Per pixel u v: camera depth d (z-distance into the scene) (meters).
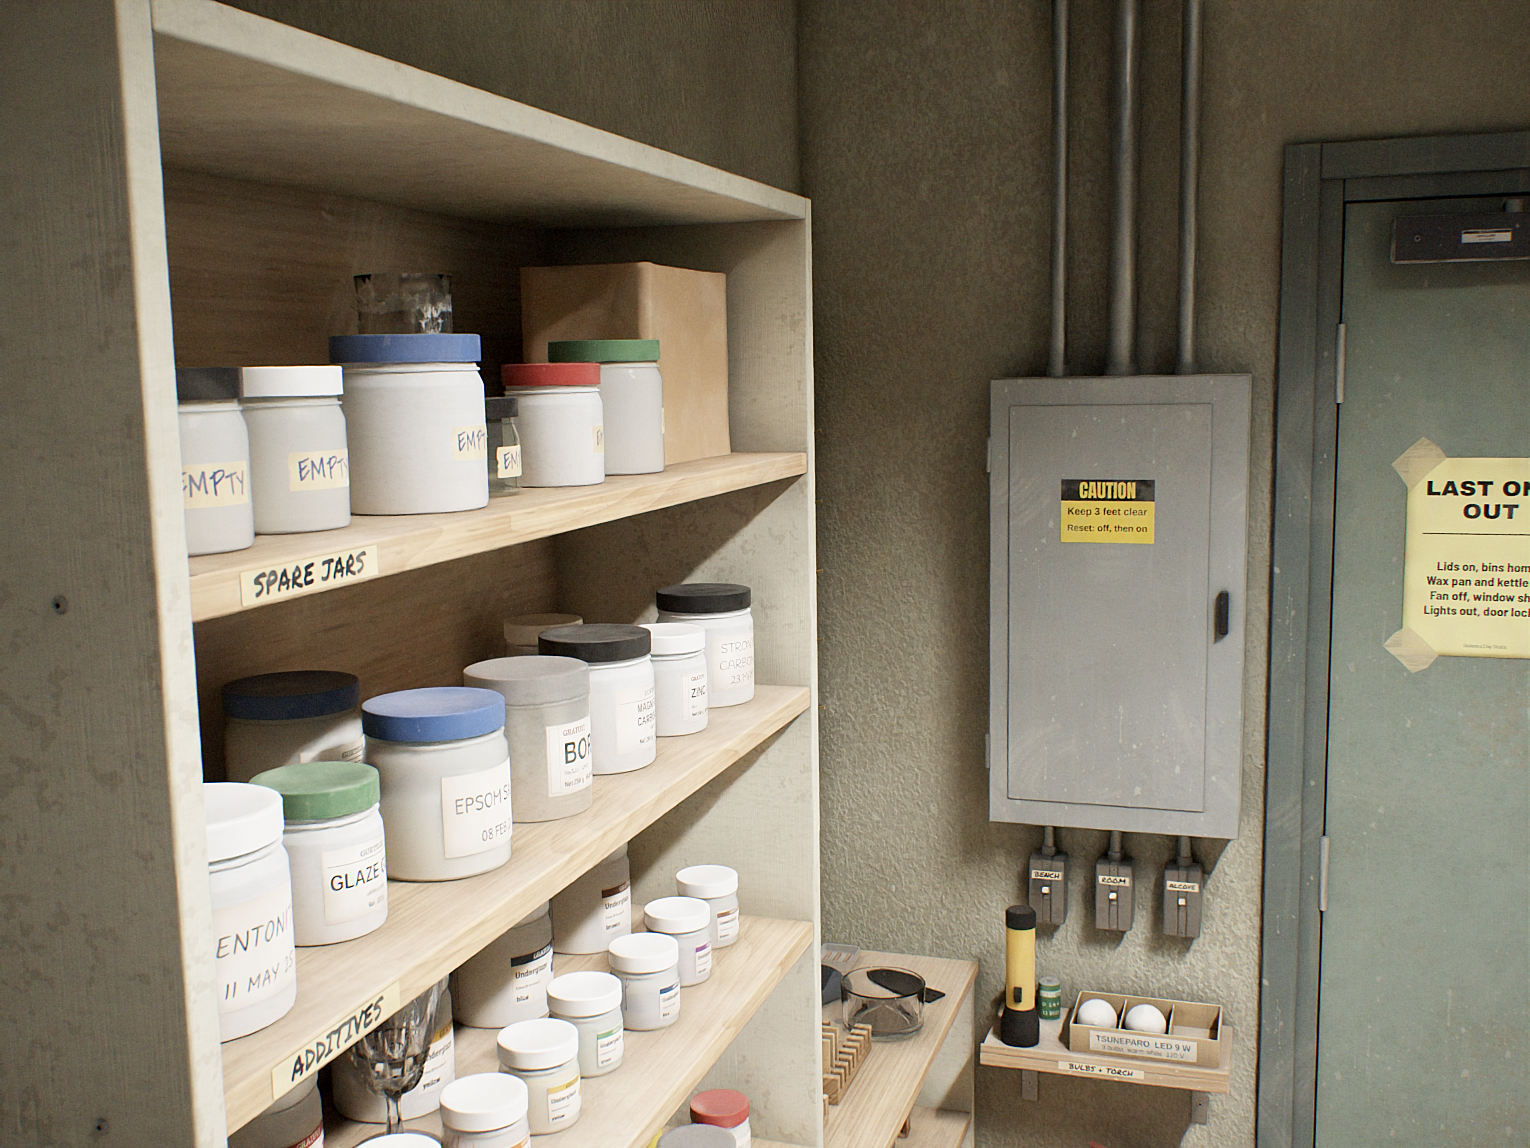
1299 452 2.224
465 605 1.432
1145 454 2.200
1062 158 2.236
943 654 2.442
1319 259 2.191
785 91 2.328
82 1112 0.686
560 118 0.975
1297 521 2.238
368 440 0.916
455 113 0.852
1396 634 2.231
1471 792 2.230
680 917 1.404
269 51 0.696
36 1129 0.696
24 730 0.668
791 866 1.573
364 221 1.259
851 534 2.463
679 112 1.925
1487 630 2.194
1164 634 2.225
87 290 0.627
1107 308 2.250
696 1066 1.260
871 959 2.454
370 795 0.879
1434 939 2.273
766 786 1.570
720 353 1.481
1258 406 2.247
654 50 1.844
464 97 0.861
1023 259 2.323
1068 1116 2.479
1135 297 2.236
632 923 1.577
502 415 1.035
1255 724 2.308
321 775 0.892
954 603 2.426
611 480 1.179
